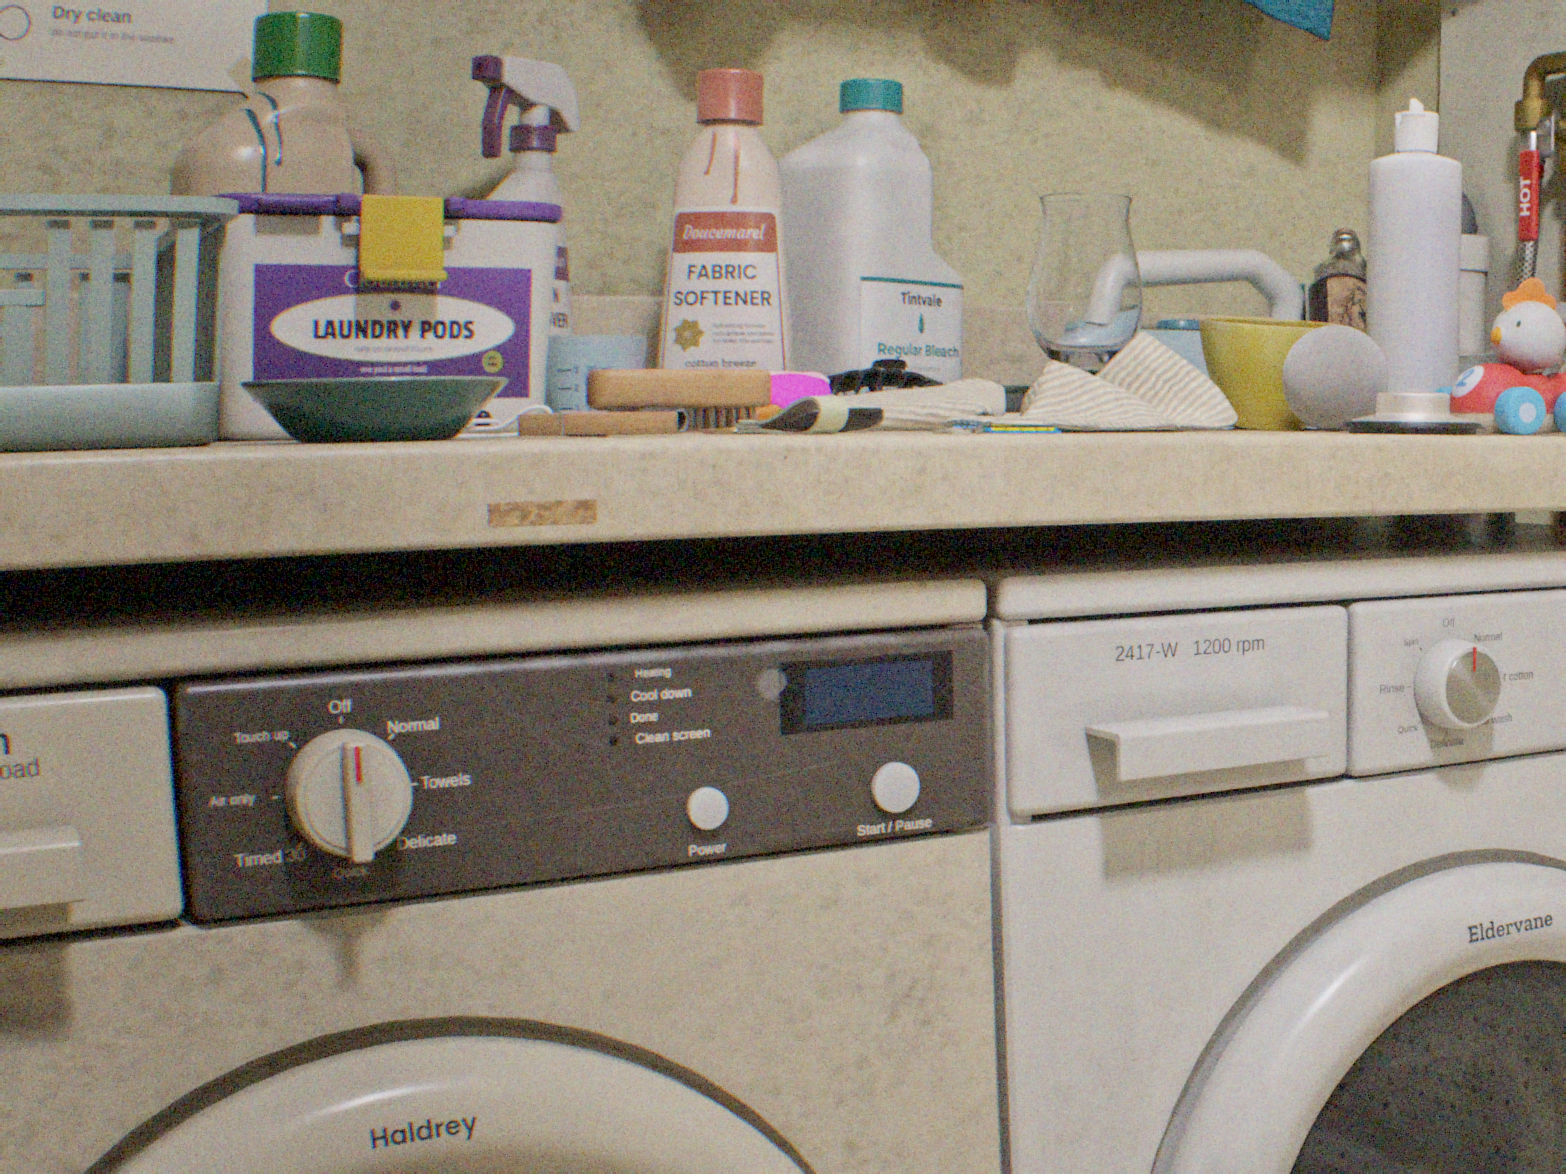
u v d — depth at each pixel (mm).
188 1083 716
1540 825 1221
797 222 1352
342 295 920
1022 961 985
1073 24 1633
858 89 1375
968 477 912
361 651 753
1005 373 1609
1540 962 1177
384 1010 772
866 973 927
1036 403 1107
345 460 721
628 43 1380
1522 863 1197
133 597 805
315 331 913
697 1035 871
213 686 712
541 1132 778
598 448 792
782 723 882
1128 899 1025
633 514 805
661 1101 824
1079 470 952
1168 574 1021
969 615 946
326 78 1102
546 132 1241
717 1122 846
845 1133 926
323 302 913
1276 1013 1066
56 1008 678
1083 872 1005
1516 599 1184
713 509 830
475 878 792
